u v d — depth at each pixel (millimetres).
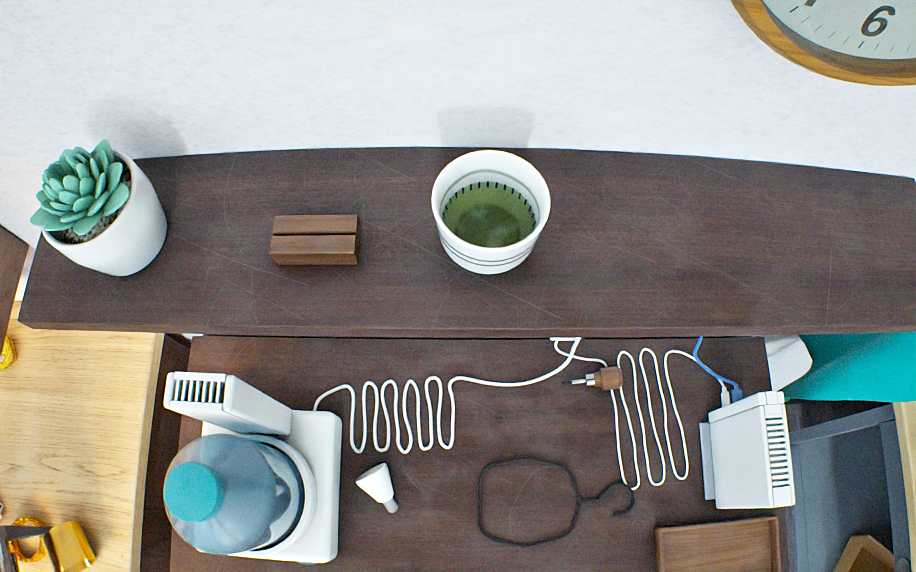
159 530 784
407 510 765
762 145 411
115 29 288
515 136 414
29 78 315
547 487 780
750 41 308
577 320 376
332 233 376
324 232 375
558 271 388
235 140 409
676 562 736
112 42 298
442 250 392
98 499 702
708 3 283
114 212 341
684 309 380
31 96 332
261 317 372
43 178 308
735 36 305
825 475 1363
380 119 393
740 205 413
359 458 790
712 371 800
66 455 722
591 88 361
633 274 389
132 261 361
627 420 817
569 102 375
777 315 380
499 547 749
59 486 704
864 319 380
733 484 712
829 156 417
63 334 791
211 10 286
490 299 380
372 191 409
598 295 383
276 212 401
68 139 387
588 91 364
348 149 422
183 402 525
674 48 320
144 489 737
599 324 375
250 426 637
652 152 429
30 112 349
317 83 354
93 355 781
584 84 357
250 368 833
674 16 295
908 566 864
